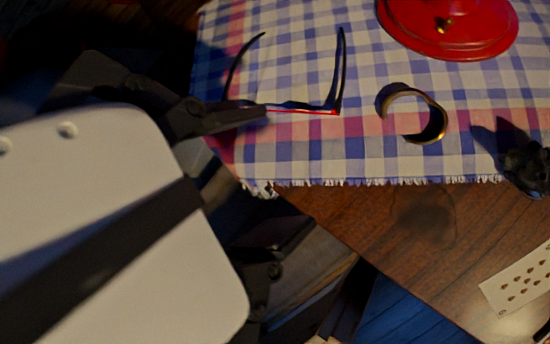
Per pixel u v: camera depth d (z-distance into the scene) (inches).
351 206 10.93
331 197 11.32
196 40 15.97
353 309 11.11
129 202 2.72
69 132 2.46
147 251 2.63
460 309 8.30
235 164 13.34
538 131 7.87
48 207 2.04
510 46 8.21
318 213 11.47
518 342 6.64
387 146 10.58
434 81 9.96
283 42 13.21
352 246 10.67
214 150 14.19
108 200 2.54
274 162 12.58
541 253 7.22
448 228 9.17
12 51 48.66
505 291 7.61
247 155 13.10
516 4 8.11
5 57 15.81
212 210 28.04
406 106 10.40
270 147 12.76
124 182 2.76
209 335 2.95
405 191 10.10
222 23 15.23
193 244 3.25
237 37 14.54
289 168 12.24
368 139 10.94
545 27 7.52
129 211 2.63
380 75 10.97
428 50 9.71
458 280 8.62
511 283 7.57
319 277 22.76
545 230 7.33
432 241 9.36
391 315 33.99
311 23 12.67
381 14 10.71
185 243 3.15
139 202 2.83
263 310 4.43
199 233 3.40
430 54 9.73
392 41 10.85
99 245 2.21
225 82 14.38
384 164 10.55
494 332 7.34
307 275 23.28
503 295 7.61
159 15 66.08
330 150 11.56
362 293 13.16
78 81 3.15
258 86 13.47
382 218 10.34
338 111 10.78
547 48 7.58
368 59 11.26
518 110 8.32
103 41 72.25
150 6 69.49
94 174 2.51
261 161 12.83
